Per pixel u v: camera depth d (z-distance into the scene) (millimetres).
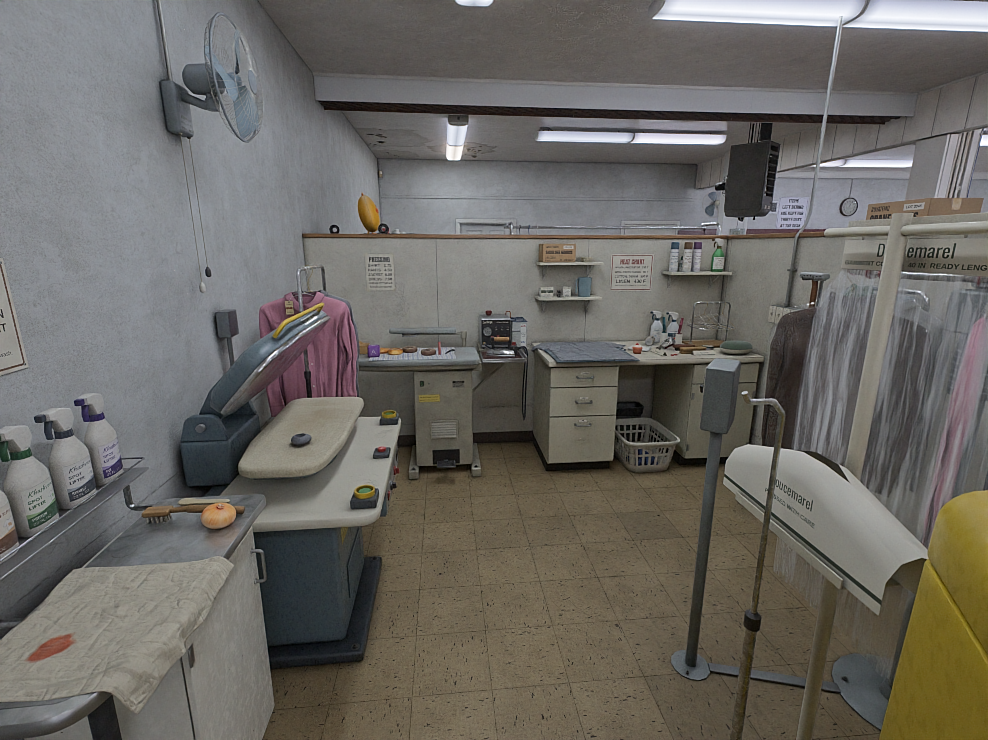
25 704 871
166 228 1923
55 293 1371
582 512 3212
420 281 3943
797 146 6406
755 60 3929
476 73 4214
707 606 2384
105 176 1586
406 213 8577
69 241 1427
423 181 8481
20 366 1250
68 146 1435
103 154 1580
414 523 3081
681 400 3837
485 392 4221
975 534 706
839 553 1047
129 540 1343
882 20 3051
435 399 3589
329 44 3622
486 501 3346
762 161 5621
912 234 1024
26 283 1279
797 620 2301
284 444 1931
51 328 1354
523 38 3502
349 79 4267
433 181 8498
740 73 4223
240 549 1502
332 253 3824
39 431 1307
